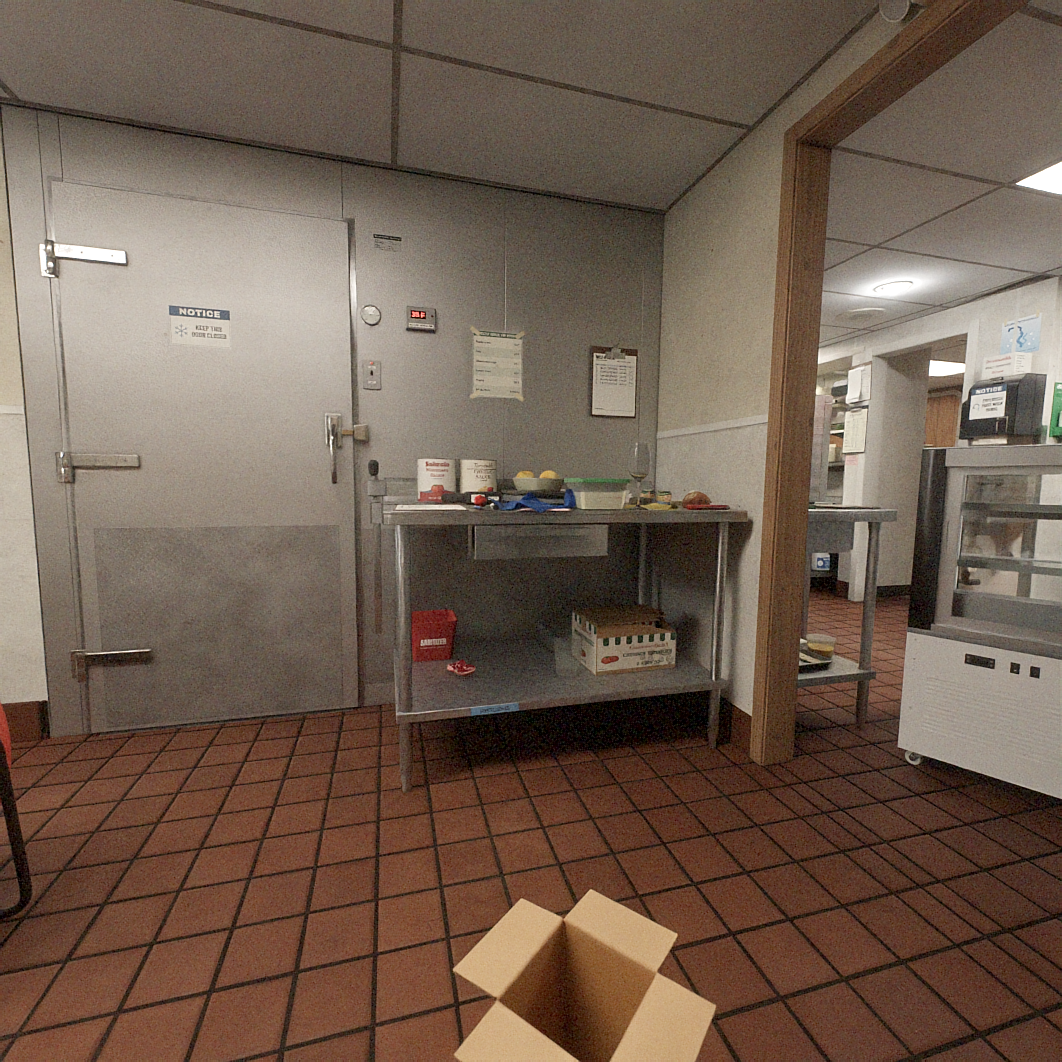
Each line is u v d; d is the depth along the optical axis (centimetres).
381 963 110.3
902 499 471.5
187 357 200.1
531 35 149.9
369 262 216.7
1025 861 143.2
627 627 201.8
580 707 235.6
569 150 200.9
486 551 164.6
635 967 73.6
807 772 185.3
